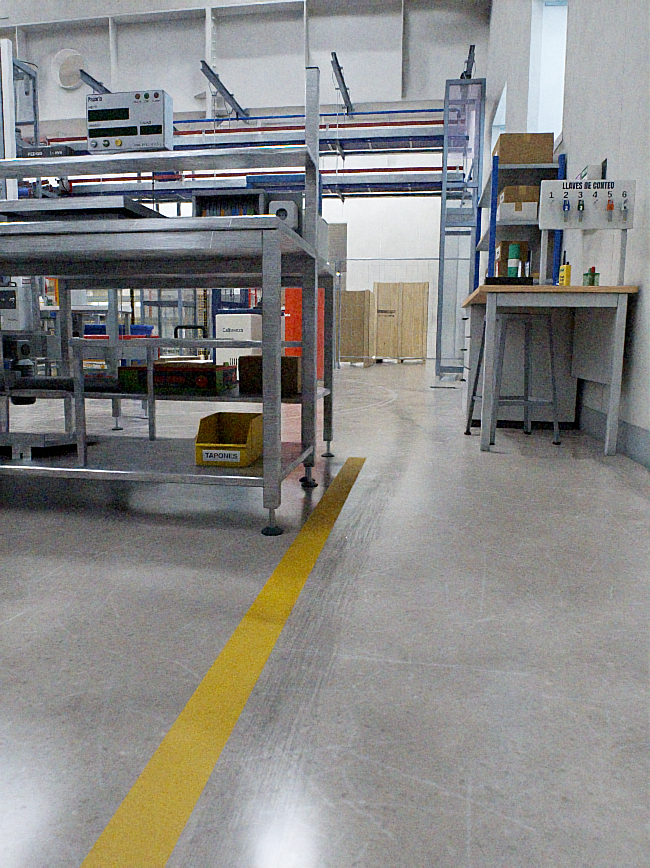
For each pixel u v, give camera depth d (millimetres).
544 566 1400
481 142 8945
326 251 2455
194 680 913
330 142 9427
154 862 586
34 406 4607
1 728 787
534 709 847
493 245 4347
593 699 871
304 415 2113
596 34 3487
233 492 2057
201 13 10888
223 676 924
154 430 2156
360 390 6455
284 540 1567
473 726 808
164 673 931
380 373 10029
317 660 976
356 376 9072
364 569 1373
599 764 733
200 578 1309
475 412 3712
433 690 894
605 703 861
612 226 2689
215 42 10861
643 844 611
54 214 1730
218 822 639
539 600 1213
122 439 2183
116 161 1937
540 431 3576
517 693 886
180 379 2394
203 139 9684
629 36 2897
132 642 1025
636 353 2724
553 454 2832
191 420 3892
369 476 2326
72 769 715
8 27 11323
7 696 860
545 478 2322
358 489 2119
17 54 11360
